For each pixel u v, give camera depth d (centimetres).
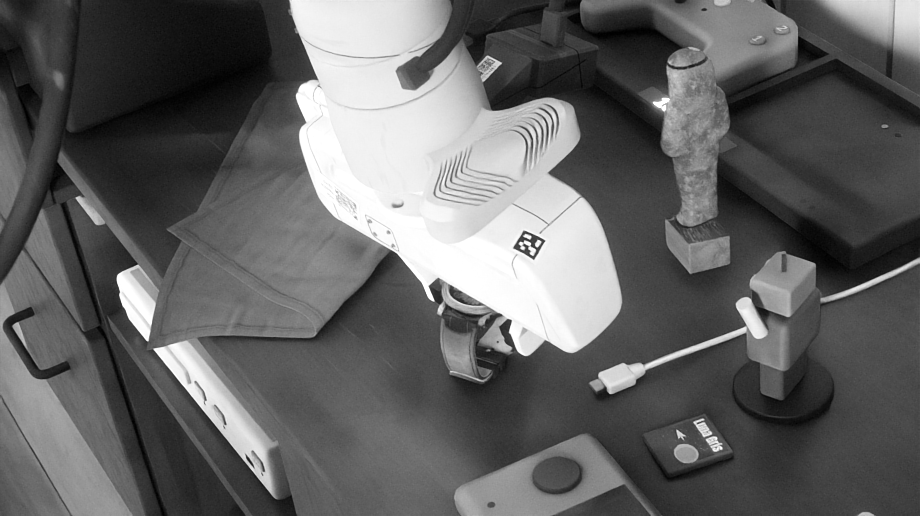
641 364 89.0
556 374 90.3
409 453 86.7
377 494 84.6
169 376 140.5
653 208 101.2
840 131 103.3
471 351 87.8
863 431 84.2
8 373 210.0
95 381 155.8
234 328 96.2
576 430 86.6
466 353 88.0
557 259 77.6
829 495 81.0
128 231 105.8
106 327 149.3
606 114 110.1
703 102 89.4
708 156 92.2
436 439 87.3
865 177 99.2
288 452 90.7
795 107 106.0
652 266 96.7
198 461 162.5
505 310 83.3
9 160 146.1
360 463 86.5
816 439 84.1
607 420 86.9
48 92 44.6
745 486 82.1
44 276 159.5
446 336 88.2
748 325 81.7
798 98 106.8
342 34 73.1
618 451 85.0
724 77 106.0
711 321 92.3
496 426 87.5
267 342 95.3
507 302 82.5
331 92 76.7
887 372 87.4
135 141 114.2
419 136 76.9
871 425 84.4
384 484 85.1
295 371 93.0
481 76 83.6
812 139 103.0
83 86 113.1
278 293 98.2
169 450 159.9
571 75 84.4
